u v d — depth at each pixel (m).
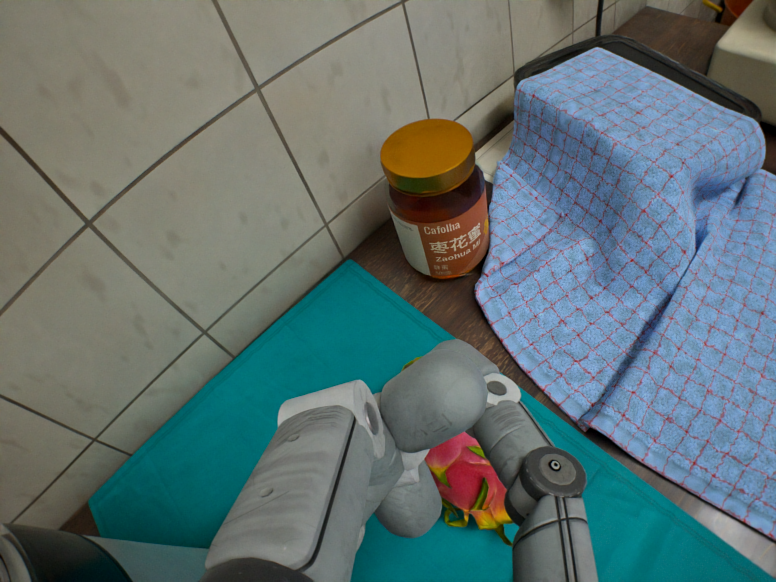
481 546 0.268
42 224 0.223
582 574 0.076
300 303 0.424
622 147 0.318
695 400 0.264
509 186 0.420
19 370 0.250
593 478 0.274
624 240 0.326
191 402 0.388
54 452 0.302
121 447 0.358
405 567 0.270
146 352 0.332
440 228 0.332
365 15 0.308
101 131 0.224
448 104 0.432
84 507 0.346
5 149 0.186
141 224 0.276
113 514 0.336
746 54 0.367
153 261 0.298
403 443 0.100
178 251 0.309
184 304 0.337
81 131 0.214
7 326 0.231
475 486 0.239
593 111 0.348
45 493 0.311
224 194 0.313
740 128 0.301
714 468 0.243
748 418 0.244
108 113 0.221
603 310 0.341
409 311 0.389
